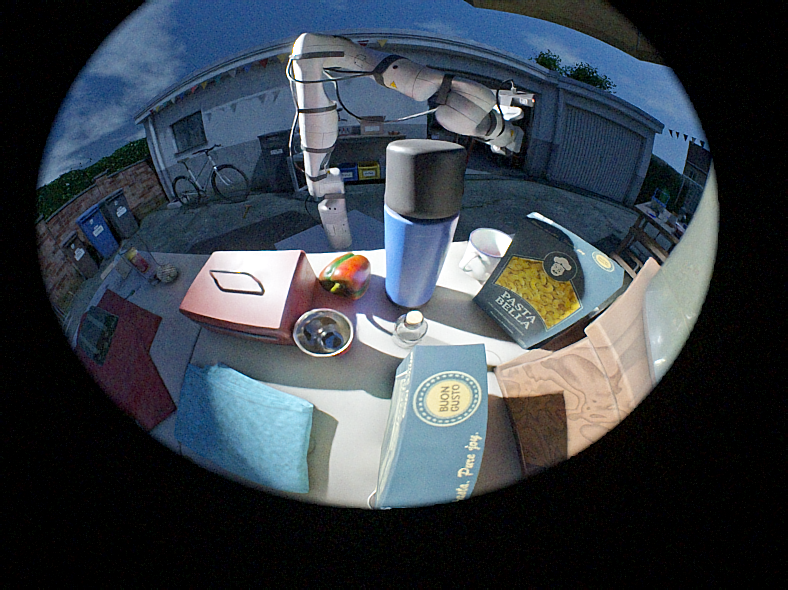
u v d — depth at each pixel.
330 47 0.216
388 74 0.222
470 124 0.230
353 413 0.112
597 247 1.100
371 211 1.958
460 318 0.237
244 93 1.888
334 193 0.551
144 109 1.192
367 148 2.726
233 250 1.407
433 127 7.649
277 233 1.646
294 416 0.087
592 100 1.412
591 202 2.036
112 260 0.907
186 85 1.332
